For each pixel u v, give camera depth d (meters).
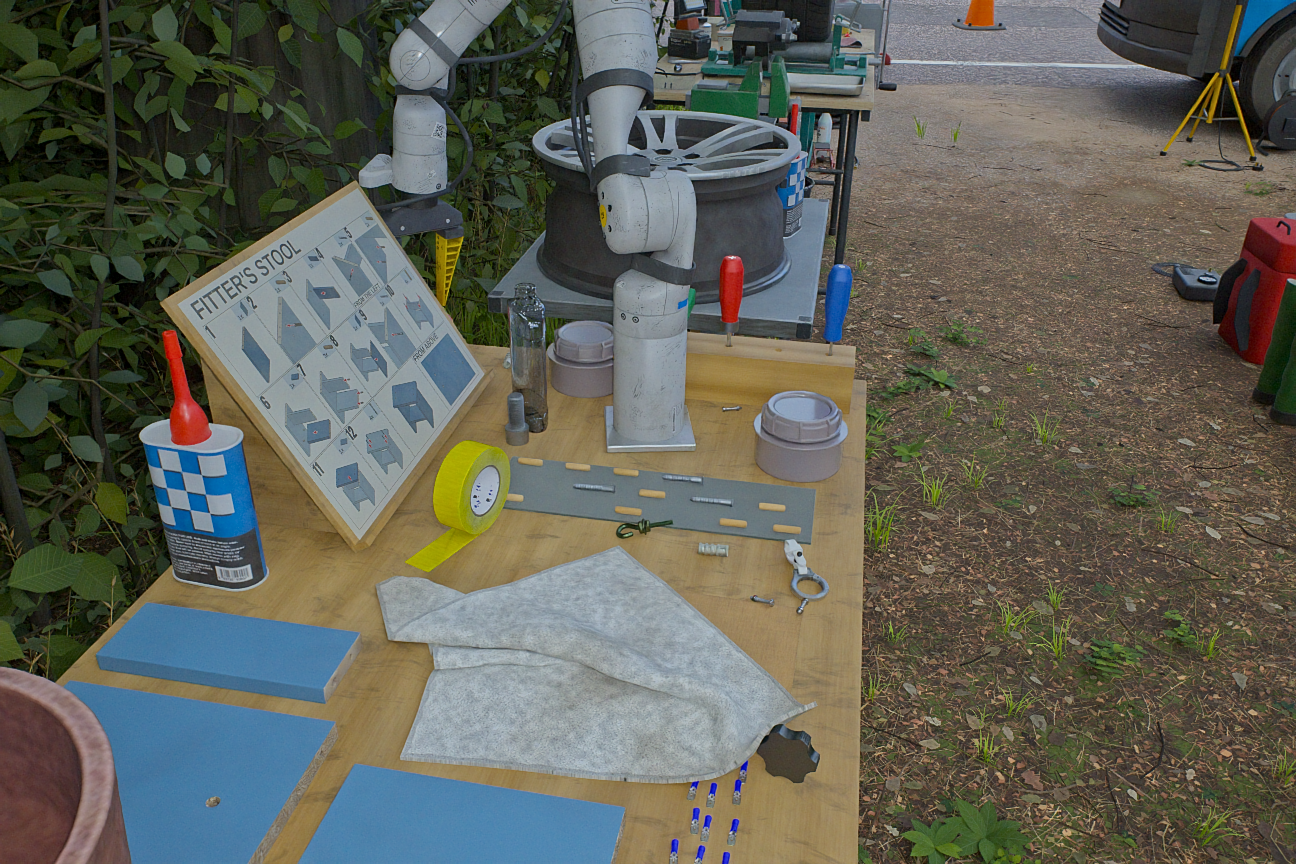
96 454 1.322
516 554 1.153
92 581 1.678
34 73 1.456
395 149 1.426
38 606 1.614
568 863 0.781
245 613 1.060
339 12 2.521
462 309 3.409
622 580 1.101
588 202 1.960
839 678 0.985
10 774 0.698
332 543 1.168
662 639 1.020
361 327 1.292
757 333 1.917
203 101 2.438
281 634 1.004
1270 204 5.012
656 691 0.956
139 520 1.820
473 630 1.001
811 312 1.929
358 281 1.324
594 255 1.969
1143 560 2.466
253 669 0.961
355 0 2.610
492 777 0.876
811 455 1.271
